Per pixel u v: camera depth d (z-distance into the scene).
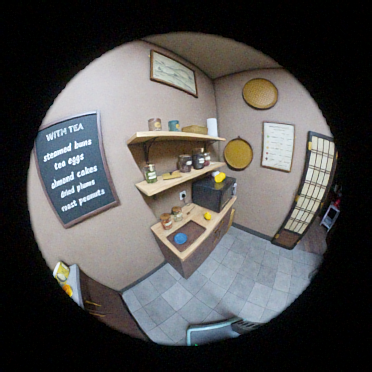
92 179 0.402
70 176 0.294
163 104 0.598
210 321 0.375
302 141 0.506
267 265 0.816
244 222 1.500
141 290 0.743
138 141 0.509
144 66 0.332
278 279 0.547
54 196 0.224
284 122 0.580
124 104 0.407
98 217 0.476
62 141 0.208
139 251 0.779
